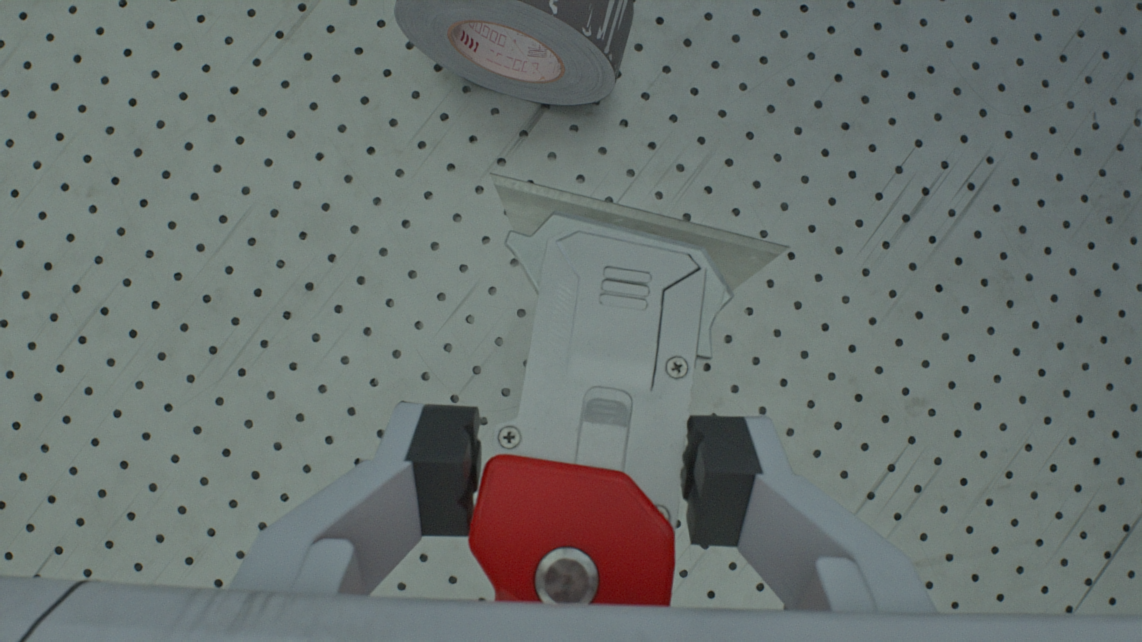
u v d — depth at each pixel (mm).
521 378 438
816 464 446
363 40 436
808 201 449
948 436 451
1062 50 459
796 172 449
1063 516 454
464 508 106
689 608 71
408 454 101
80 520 427
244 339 429
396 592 432
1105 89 461
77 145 426
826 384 447
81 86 426
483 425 436
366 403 432
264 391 429
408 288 435
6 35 424
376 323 433
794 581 98
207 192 429
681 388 115
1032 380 455
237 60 431
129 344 426
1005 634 68
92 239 425
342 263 433
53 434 422
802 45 450
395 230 435
